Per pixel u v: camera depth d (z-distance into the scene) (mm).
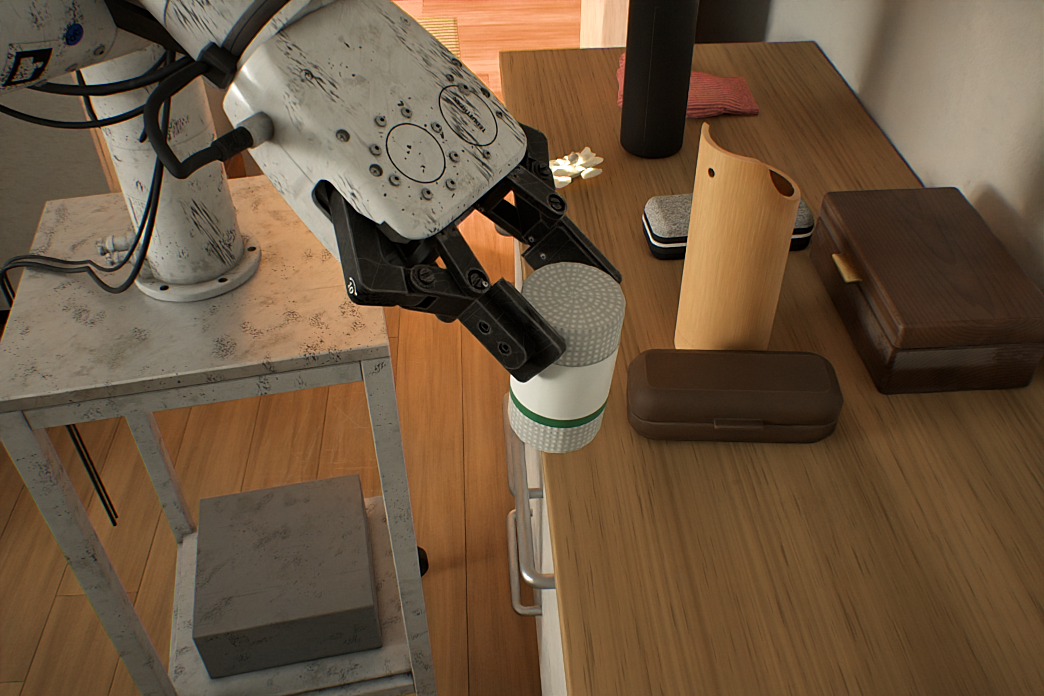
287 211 1003
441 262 2281
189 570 1334
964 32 910
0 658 1473
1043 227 799
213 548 1239
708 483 690
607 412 748
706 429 704
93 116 803
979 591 615
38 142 1765
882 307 742
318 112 351
